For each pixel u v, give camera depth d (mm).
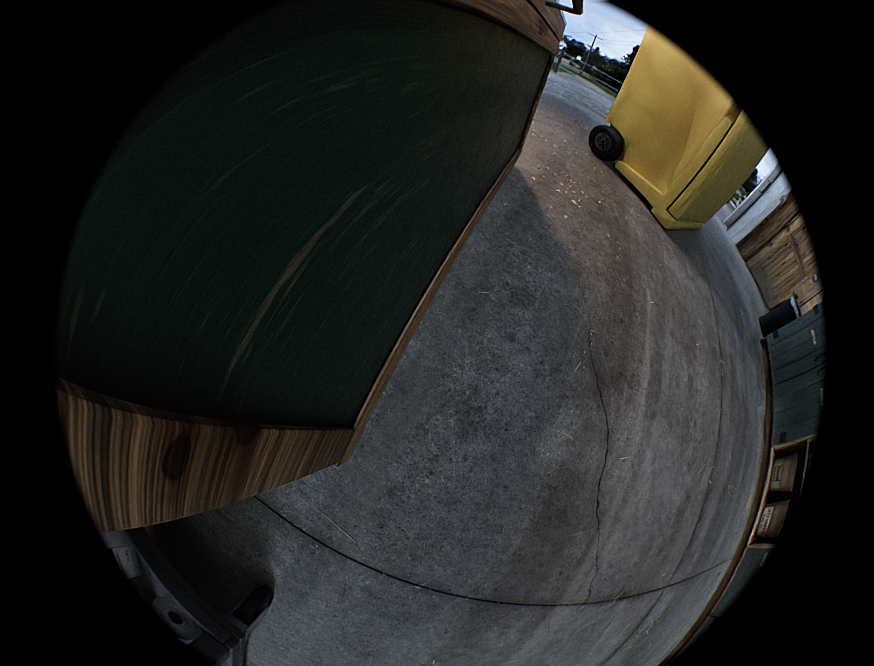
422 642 233
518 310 447
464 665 203
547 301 460
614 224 583
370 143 82
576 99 1484
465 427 379
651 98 290
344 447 267
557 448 379
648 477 368
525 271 476
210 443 59
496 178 452
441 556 311
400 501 336
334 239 104
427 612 266
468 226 397
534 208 545
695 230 779
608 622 231
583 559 311
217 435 63
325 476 335
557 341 437
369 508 327
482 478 357
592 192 626
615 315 472
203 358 56
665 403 423
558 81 2197
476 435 377
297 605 233
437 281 366
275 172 51
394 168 114
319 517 311
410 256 223
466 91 113
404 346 357
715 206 512
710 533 295
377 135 82
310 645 185
